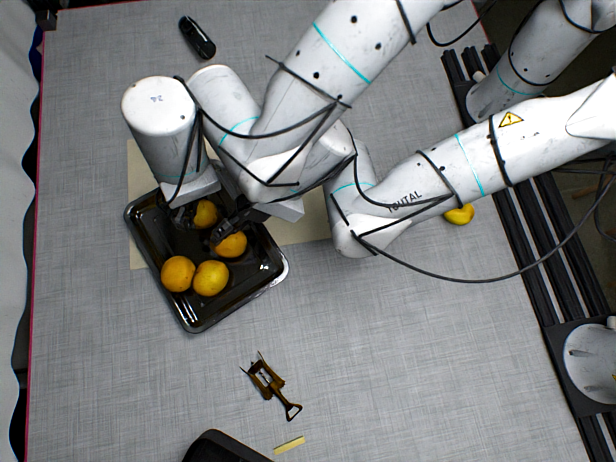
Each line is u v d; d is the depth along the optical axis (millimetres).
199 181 587
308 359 756
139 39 1006
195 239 823
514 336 779
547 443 716
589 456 705
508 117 459
